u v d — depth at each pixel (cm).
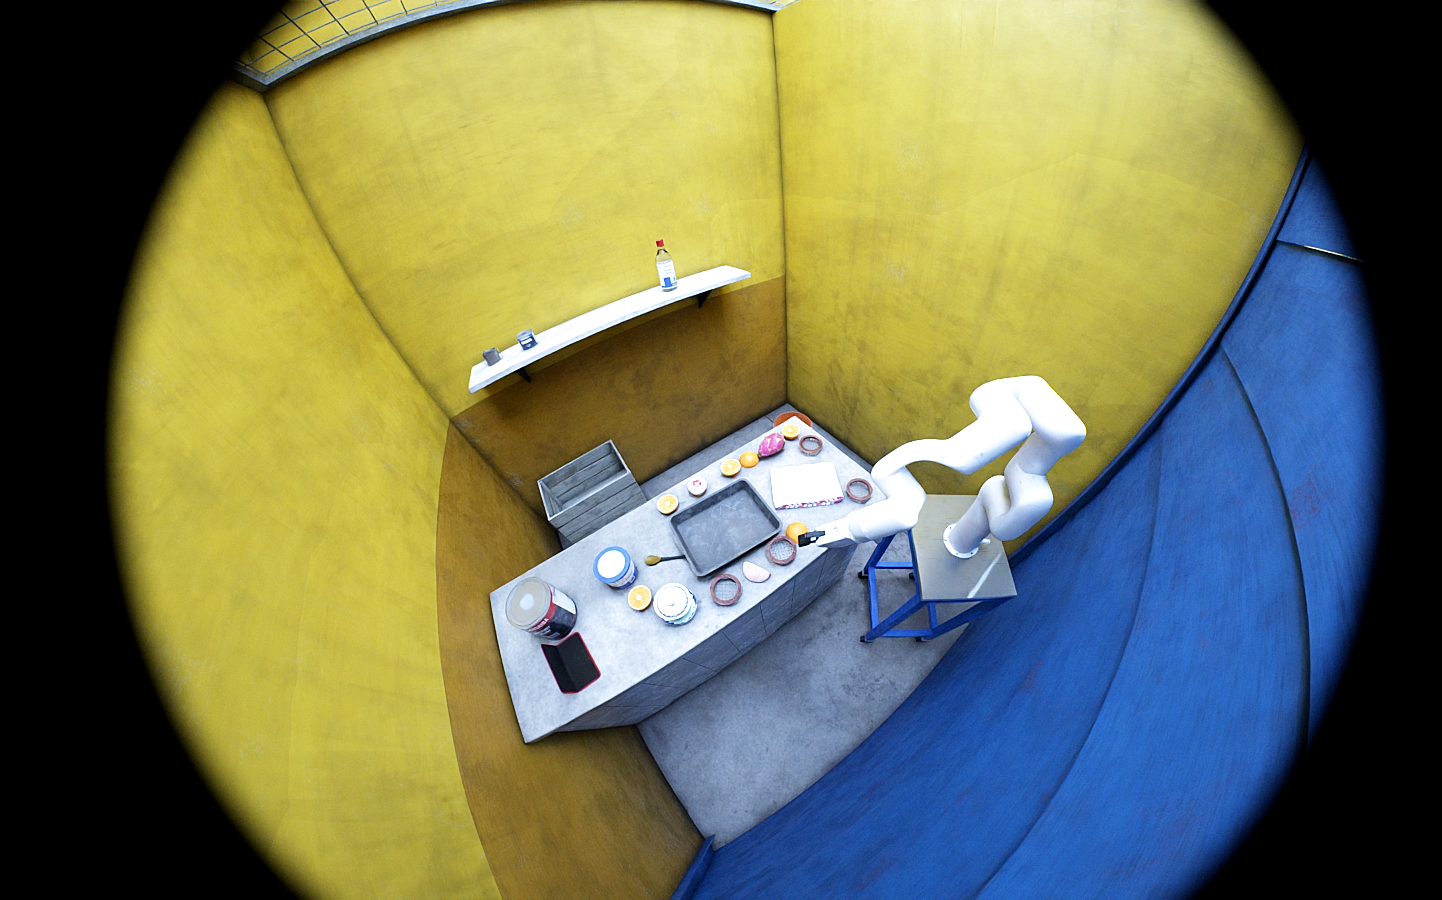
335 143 38.6
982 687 68.0
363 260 66.3
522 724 59.8
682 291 139.4
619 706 85.5
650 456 215.2
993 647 86.2
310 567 30.2
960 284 107.8
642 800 78.2
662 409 198.6
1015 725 41.1
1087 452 91.0
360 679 29.2
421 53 38.4
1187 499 34.3
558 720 61.6
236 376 22.2
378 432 66.5
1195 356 47.3
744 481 107.0
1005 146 65.2
